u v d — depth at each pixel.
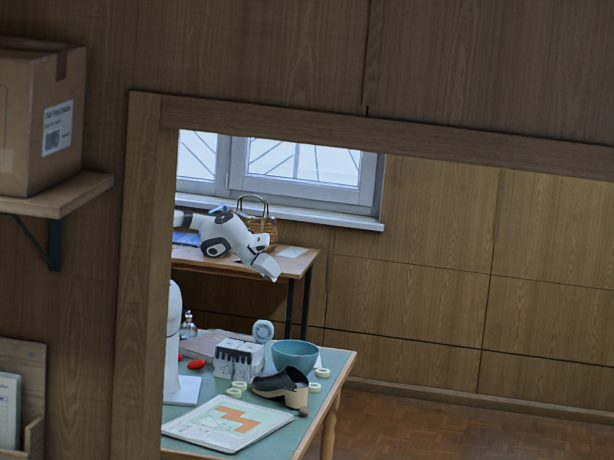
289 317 7.383
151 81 2.777
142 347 2.887
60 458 2.990
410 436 7.373
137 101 2.777
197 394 5.482
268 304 7.942
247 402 5.489
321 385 5.732
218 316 8.010
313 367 5.752
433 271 7.735
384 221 7.724
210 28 2.733
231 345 5.726
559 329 7.679
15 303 2.931
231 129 2.756
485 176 7.573
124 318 2.880
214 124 2.759
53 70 2.602
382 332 7.860
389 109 2.706
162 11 2.743
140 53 2.768
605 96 2.628
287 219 7.818
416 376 7.879
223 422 5.245
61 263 2.893
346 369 5.933
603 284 7.584
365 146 2.716
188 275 7.989
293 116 2.728
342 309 7.873
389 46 2.680
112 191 2.840
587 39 2.611
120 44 2.772
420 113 2.697
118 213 2.847
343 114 2.714
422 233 7.701
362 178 7.807
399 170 7.649
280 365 5.706
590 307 7.622
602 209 7.499
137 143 2.795
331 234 7.787
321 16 2.690
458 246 7.681
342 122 2.714
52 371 2.949
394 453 7.144
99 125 2.815
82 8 2.770
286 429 5.265
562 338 7.686
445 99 2.683
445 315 7.776
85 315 2.908
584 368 7.701
